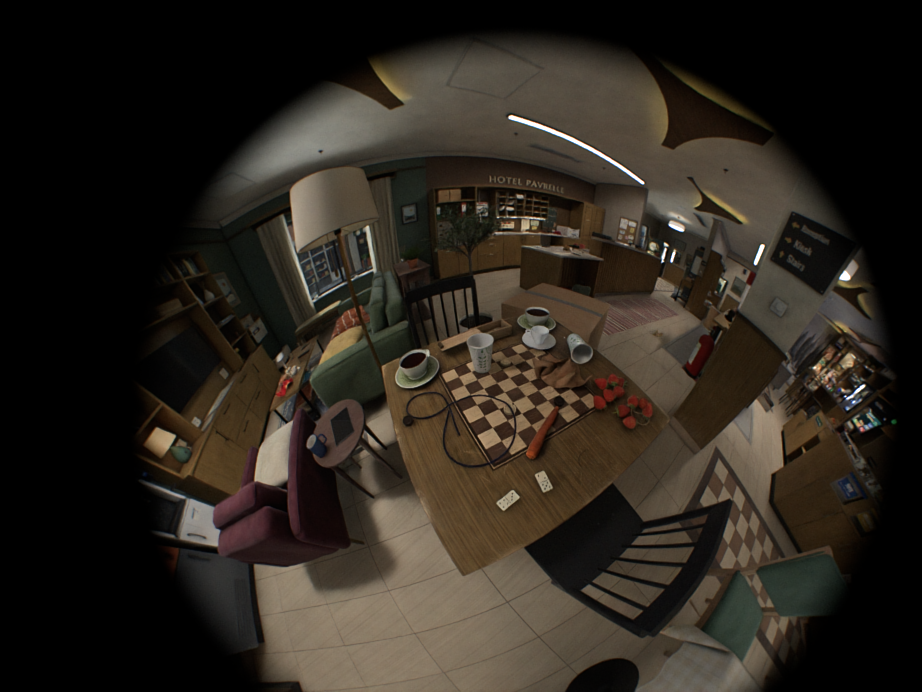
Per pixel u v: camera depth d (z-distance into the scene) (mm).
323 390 977
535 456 490
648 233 4850
